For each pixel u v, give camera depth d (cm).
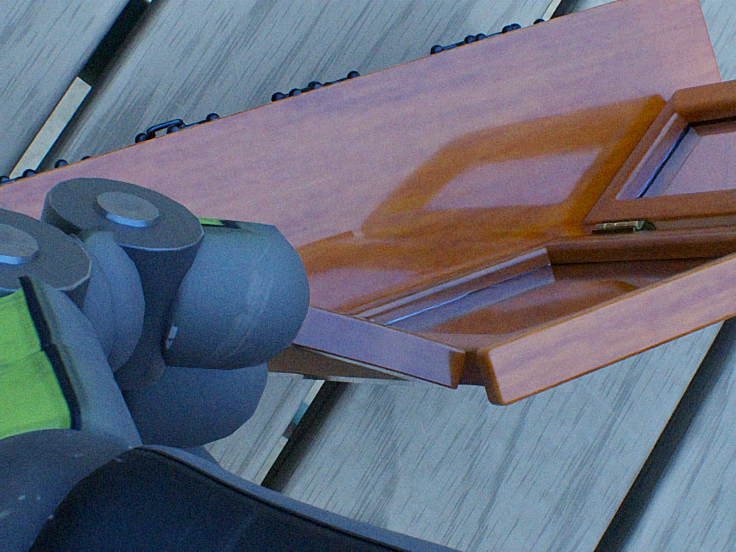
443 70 30.6
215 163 29.0
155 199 17.6
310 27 37.2
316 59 37.2
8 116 34.8
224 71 36.5
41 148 109.0
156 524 12.4
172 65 36.1
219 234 17.5
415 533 37.9
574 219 31.4
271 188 29.4
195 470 12.9
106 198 17.2
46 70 35.1
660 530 40.1
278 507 12.7
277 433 36.8
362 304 29.9
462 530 38.3
